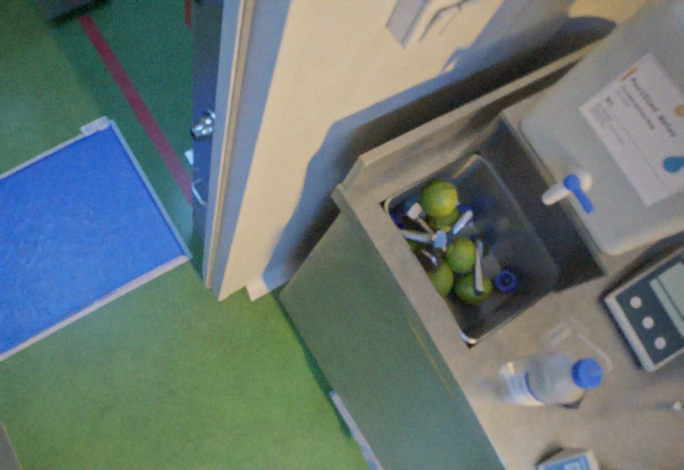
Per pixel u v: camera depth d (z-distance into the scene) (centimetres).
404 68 67.0
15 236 165.2
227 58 56.0
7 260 163.5
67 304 161.4
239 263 129.6
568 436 72.0
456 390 74.6
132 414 155.6
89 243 165.8
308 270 118.3
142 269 164.8
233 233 101.6
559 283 78.3
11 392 155.2
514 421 72.2
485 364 73.8
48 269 163.4
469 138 81.9
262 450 155.1
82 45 182.2
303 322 143.3
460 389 73.3
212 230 111.2
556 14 76.0
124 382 157.5
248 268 141.8
